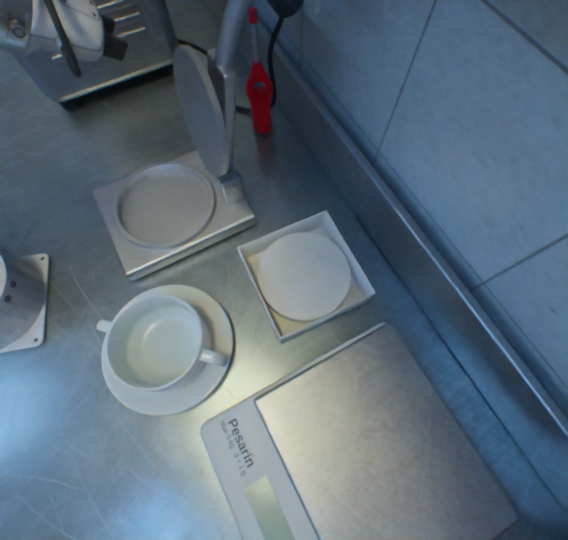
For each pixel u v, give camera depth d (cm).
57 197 52.0
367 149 45.5
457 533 32.6
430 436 35.7
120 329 39.5
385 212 42.7
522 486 38.5
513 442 40.2
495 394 39.2
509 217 30.0
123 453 39.4
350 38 38.3
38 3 26.6
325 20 40.9
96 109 58.6
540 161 25.2
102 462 39.0
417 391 37.3
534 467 38.9
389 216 42.3
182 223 47.2
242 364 43.1
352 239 49.8
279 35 53.3
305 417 36.2
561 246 26.8
